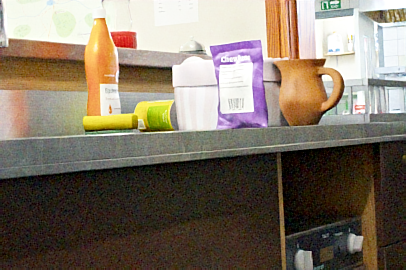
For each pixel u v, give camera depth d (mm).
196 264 1536
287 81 2083
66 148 1192
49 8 4568
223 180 1623
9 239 1158
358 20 9857
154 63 2460
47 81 2160
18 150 1115
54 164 1168
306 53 4150
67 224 1255
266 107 1967
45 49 2086
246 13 4105
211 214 1584
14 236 1166
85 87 2281
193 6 4218
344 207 2278
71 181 1266
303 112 2069
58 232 1239
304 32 4140
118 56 2323
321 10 10559
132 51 2376
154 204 1437
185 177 1517
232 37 4138
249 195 1703
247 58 1983
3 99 2024
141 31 4343
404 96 2517
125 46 2436
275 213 1791
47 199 1222
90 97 2124
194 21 4217
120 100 2395
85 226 1289
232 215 1646
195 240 1536
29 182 1194
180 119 2207
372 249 2250
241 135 1595
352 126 2031
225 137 1547
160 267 1444
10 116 2041
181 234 1500
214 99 2129
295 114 2076
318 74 2075
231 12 4137
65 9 4526
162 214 1455
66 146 1192
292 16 4039
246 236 1688
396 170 2332
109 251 1334
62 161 1184
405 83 2522
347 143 1997
